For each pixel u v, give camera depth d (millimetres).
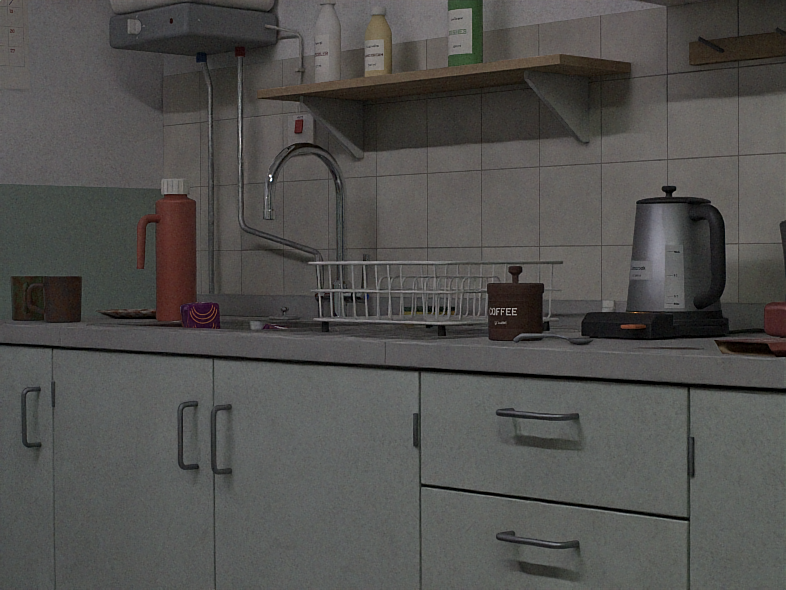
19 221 3811
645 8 3031
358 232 3583
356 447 2686
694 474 2214
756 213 2865
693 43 2930
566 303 3154
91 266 3945
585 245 3137
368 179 3557
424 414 2574
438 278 3120
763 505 2138
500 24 3284
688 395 2223
